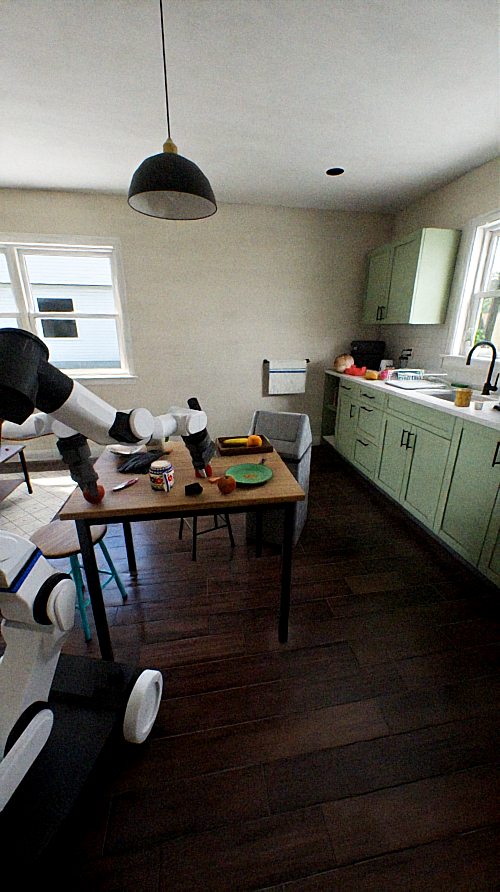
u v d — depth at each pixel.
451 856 0.898
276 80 1.568
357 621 1.617
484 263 2.498
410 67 1.486
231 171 2.481
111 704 1.082
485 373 2.424
